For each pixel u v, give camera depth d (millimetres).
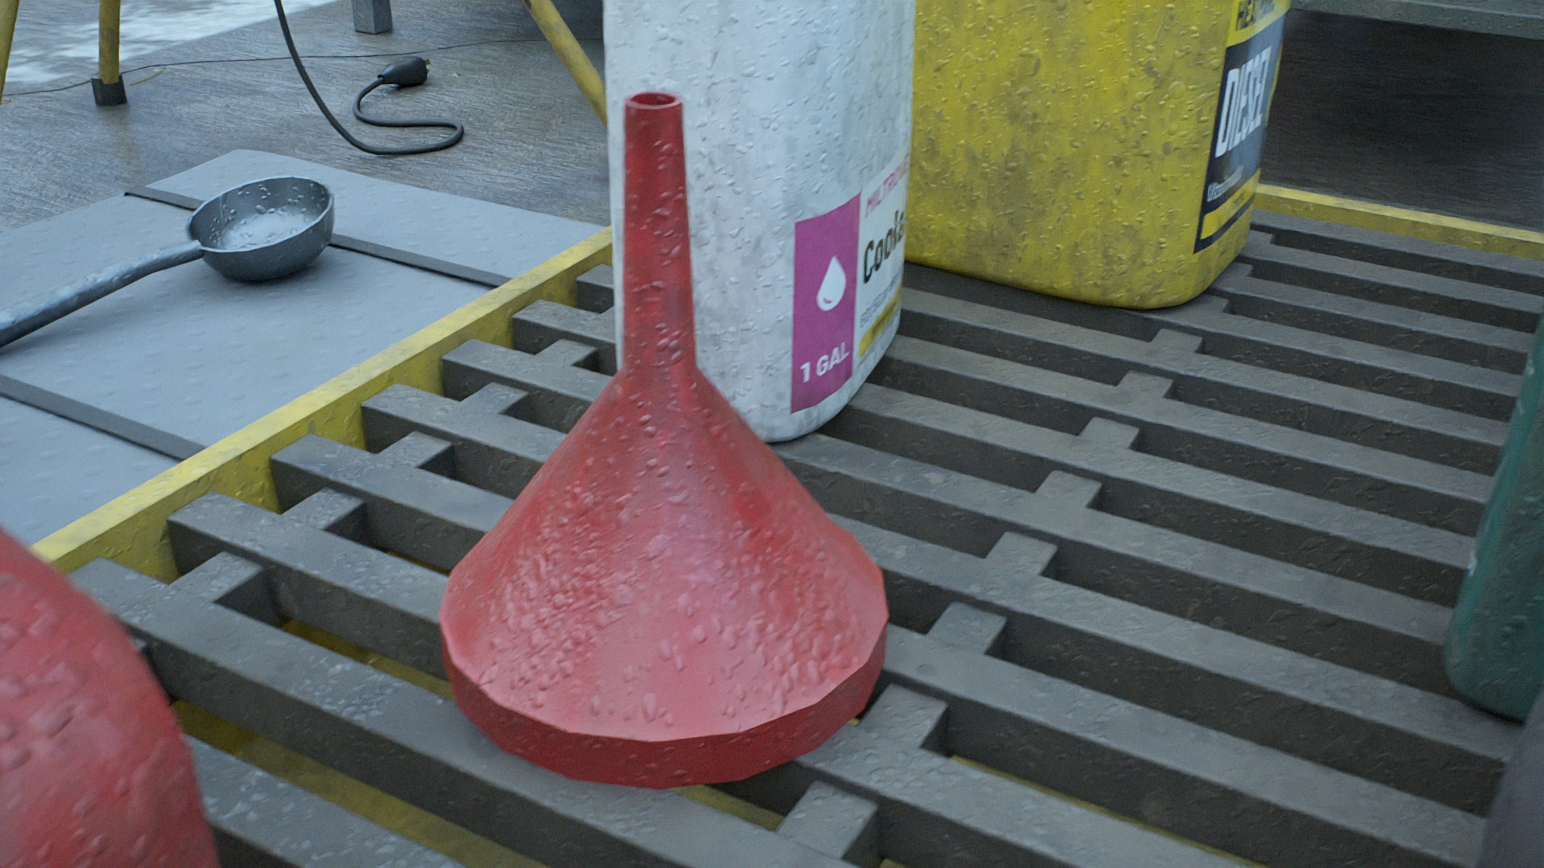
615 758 466
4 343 796
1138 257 778
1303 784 476
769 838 452
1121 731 497
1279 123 1589
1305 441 675
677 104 438
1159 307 797
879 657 518
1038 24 748
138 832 199
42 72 1702
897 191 703
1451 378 734
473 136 1512
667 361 472
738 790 504
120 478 690
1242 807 476
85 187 1367
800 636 483
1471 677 504
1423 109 1645
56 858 187
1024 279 812
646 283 460
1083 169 768
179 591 561
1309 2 1219
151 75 1689
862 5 599
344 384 699
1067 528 608
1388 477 648
